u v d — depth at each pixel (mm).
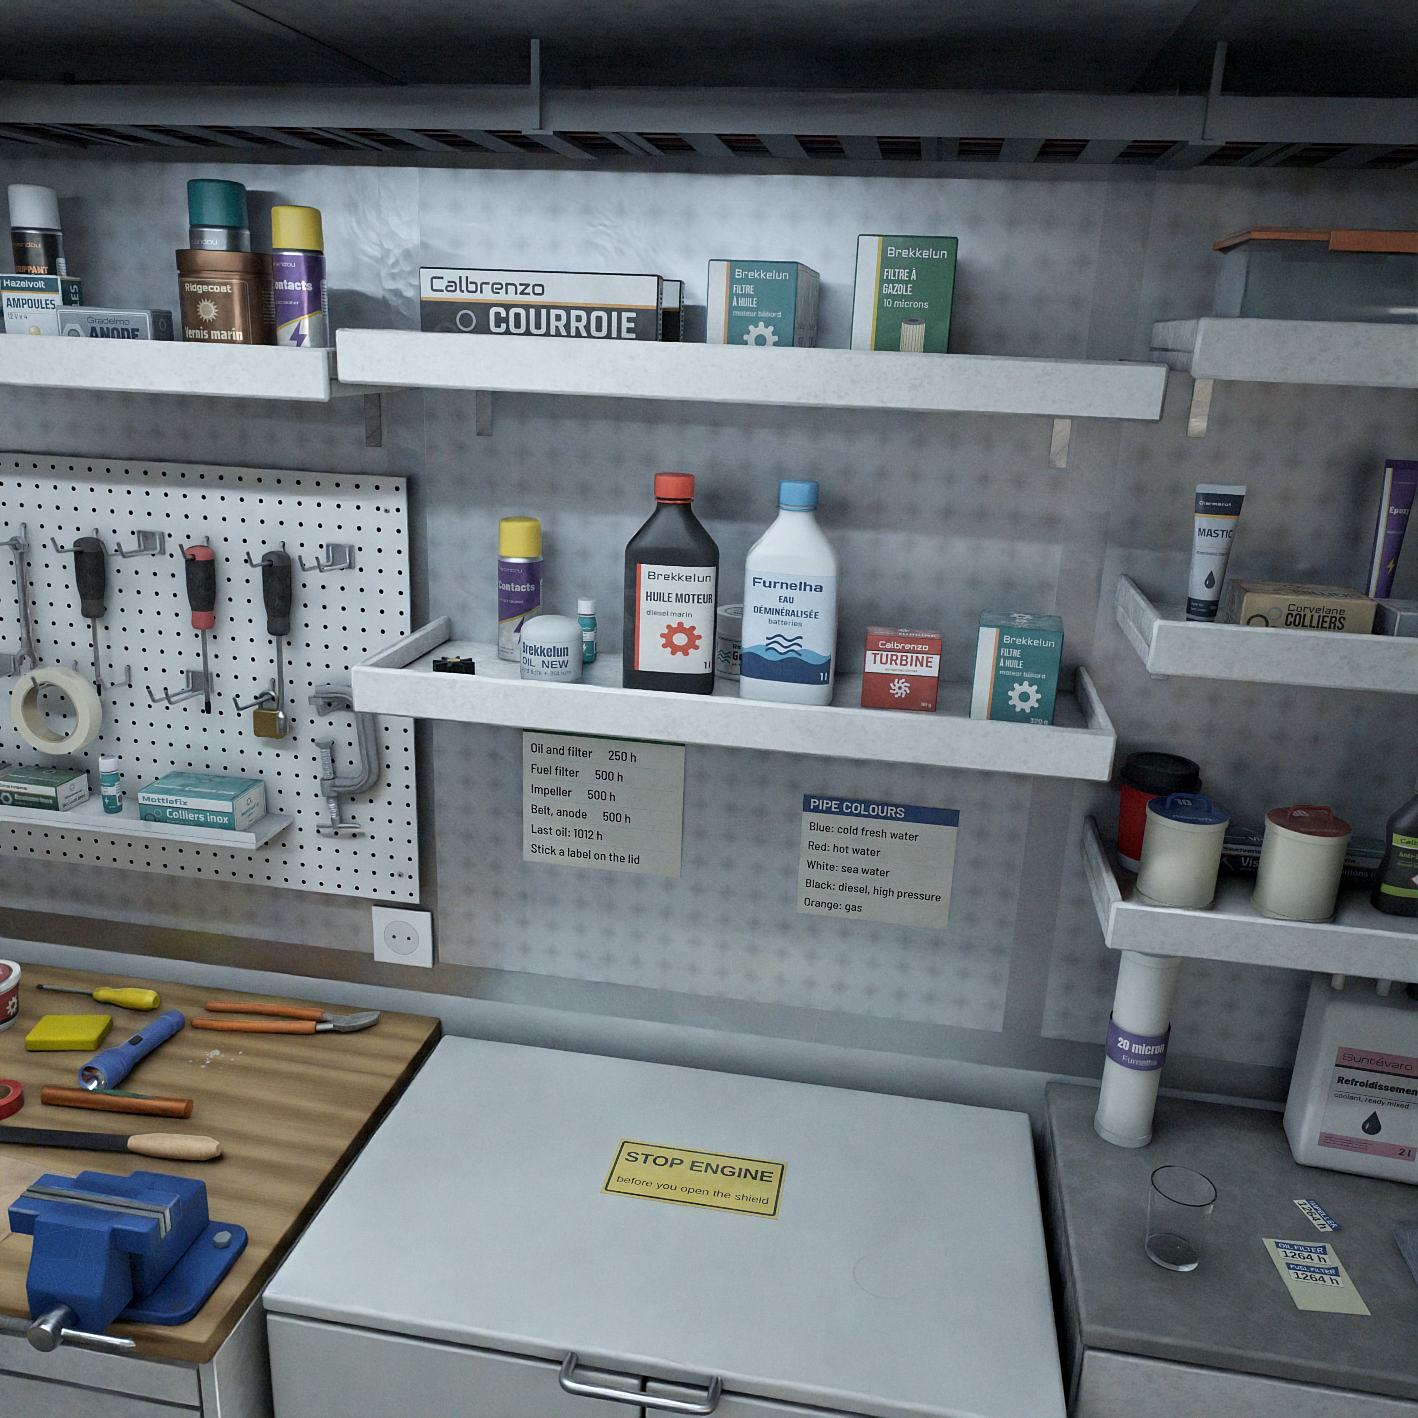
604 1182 1407
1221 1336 1183
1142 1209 1353
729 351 1145
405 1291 1239
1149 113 1075
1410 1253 1292
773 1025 1632
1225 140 1067
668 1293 1250
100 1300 1117
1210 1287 1244
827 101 1116
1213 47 1063
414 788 1598
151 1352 1178
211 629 1584
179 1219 1172
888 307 1135
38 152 1471
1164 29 1010
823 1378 1155
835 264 1351
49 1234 1127
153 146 1445
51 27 1168
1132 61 1127
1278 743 1415
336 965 1725
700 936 1614
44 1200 1156
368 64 1280
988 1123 1543
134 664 1618
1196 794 1297
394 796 1607
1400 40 1014
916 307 1131
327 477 1498
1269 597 1193
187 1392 1201
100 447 1565
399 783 1600
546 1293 1243
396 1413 1243
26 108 1246
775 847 1560
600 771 1568
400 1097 1551
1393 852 1296
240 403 1516
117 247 1487
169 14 1098
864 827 1527
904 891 1542
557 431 1457
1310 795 1425
